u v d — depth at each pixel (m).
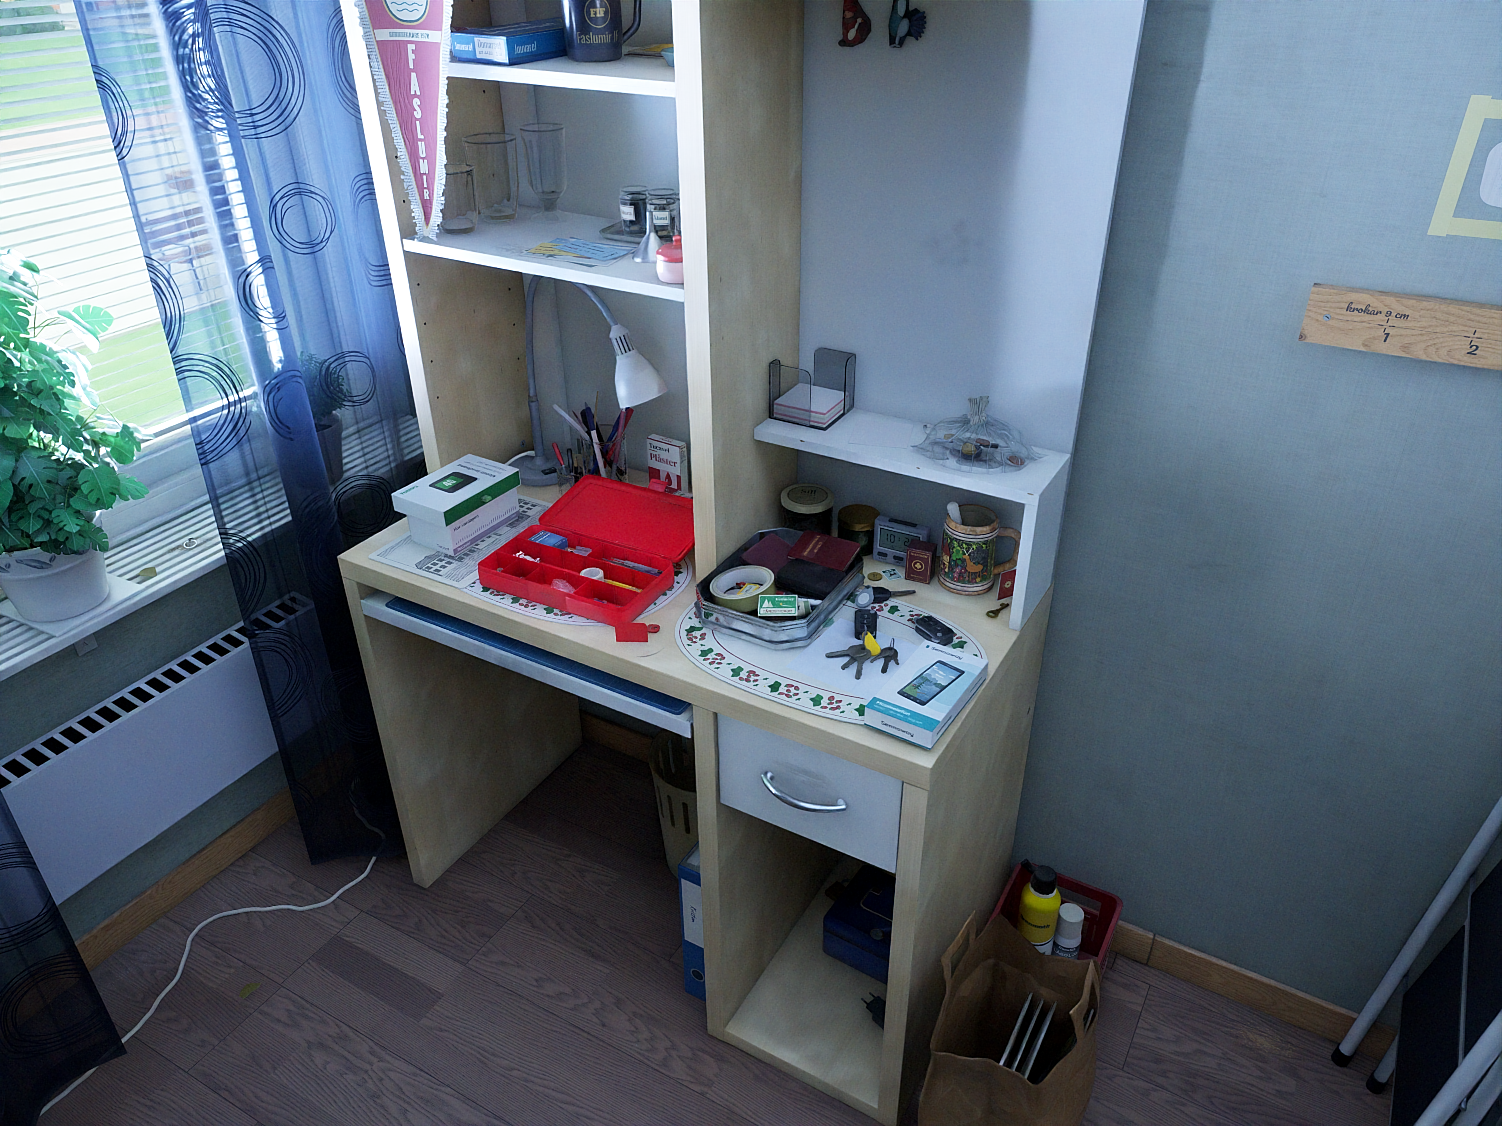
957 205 1.530
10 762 1.794
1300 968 1.891
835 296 1.688
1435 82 1.252
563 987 2.014
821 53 1.529
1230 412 1.525
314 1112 1.818
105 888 2.051
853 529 1.782
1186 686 1.752
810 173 1.617
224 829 2.252
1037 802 2.013
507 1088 1.848
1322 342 1.408
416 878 2.211
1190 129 1.392
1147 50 1.377
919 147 1.520
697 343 1.534
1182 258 1.465
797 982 1.976
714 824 1.651
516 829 2.350
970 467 1.580
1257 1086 1.843
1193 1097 1.827
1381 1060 1.809
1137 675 1.787
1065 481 1.632
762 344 1.656
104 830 1.902
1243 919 1.903
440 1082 1.859
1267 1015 1.956
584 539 1.799
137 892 2.113
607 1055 1.897
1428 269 1.335
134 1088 1.860
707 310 1.501
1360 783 1.681
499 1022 1.954
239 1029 1.951
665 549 1.772
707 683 1.529
